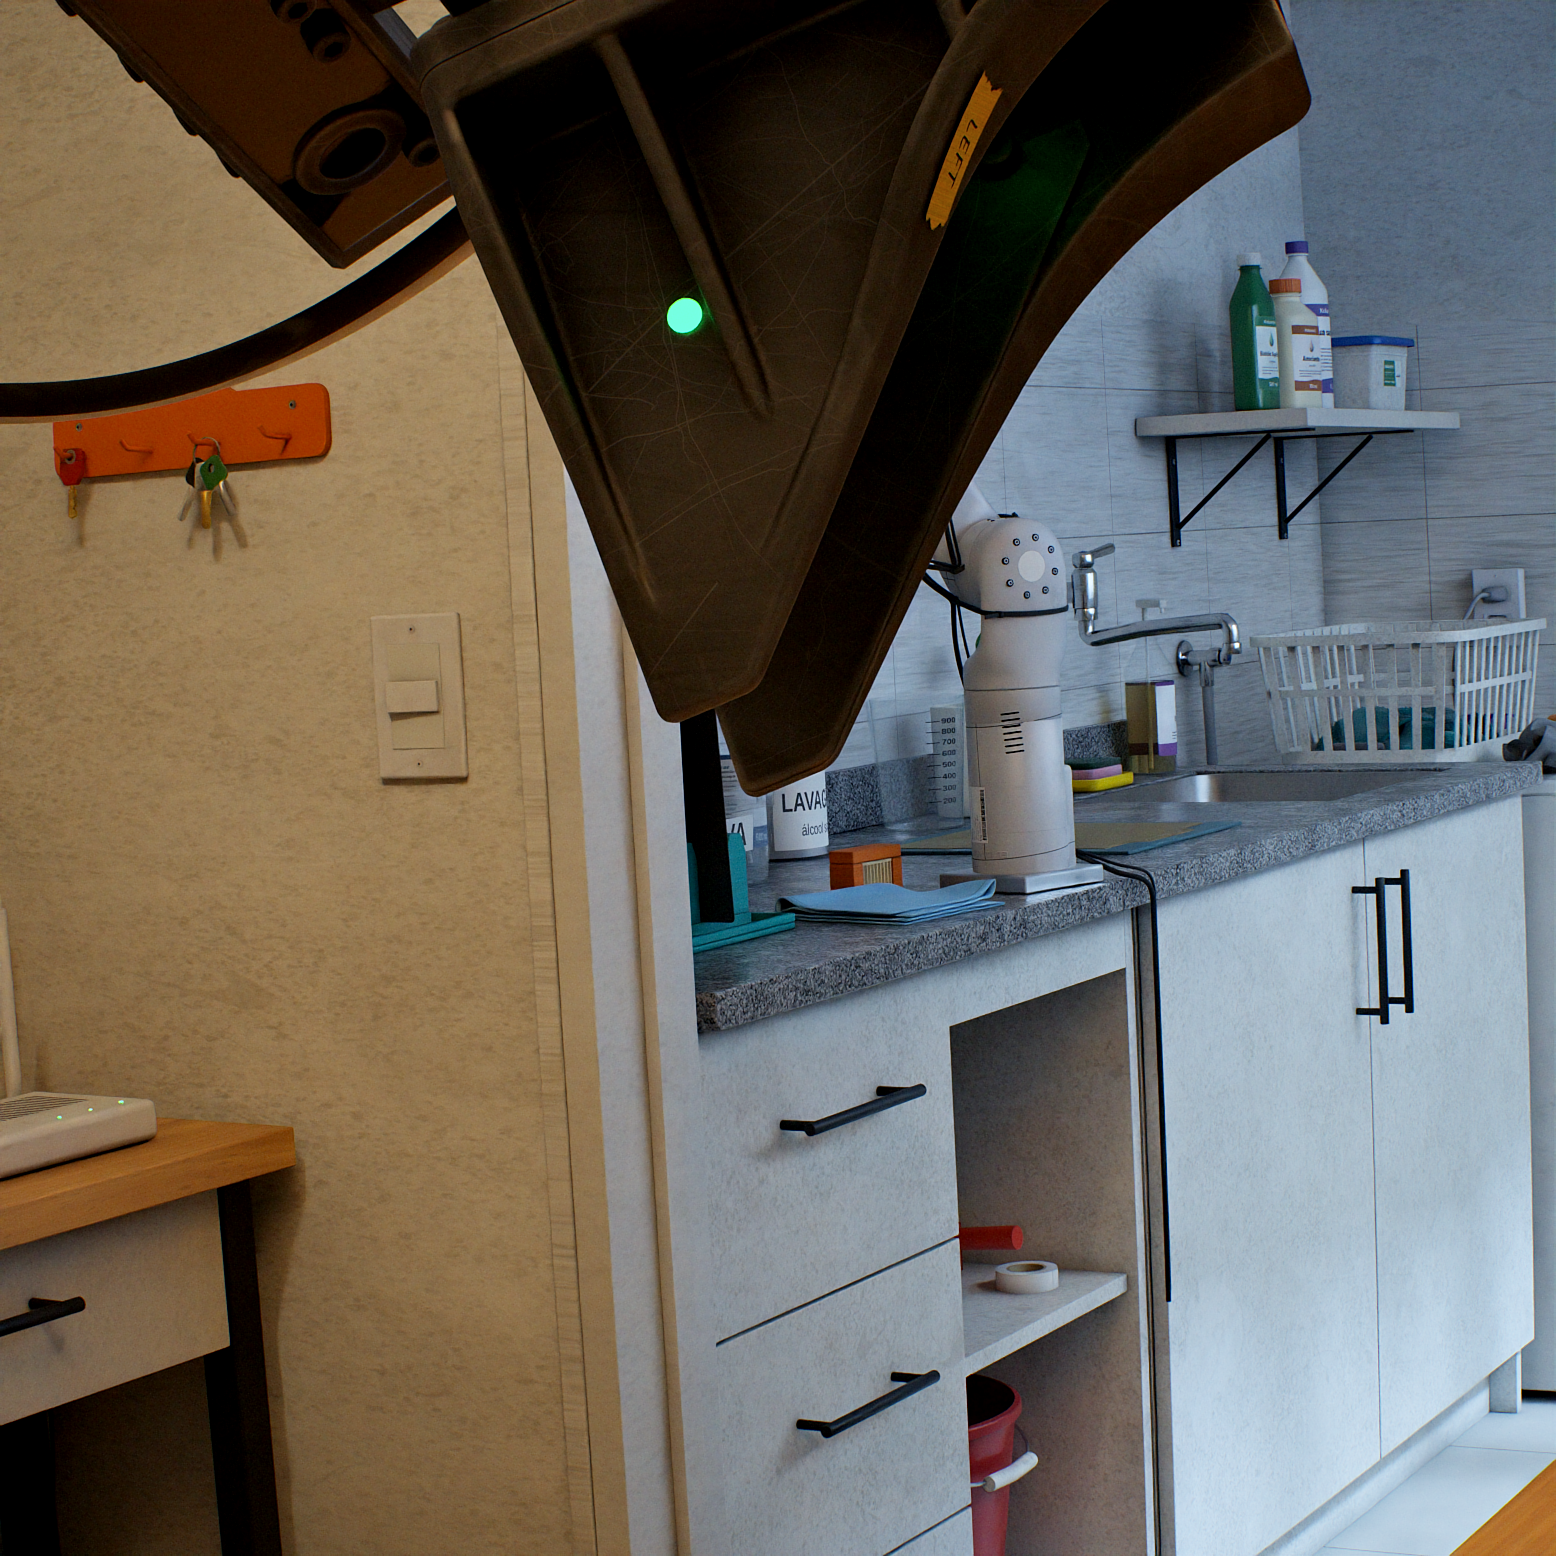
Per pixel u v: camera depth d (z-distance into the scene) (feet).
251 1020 8.270
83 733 8.477
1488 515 16.413
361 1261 8.161
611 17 1.241
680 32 1.259
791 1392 8.718
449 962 7.926
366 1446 8.216
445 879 7.908
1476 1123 13.531
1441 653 14.446
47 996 8.636
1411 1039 12.840
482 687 7.797
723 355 1.259
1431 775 13.555
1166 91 1.380
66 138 8.328
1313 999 11.935
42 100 8.361
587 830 7.641
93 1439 8.719
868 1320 9.079
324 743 8.061
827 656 1.342
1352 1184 12.282
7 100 8.426
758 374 1.248
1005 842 10.110
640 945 7.825
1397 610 16.718
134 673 8.365
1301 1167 11.835
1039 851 10.111
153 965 8.426
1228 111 1.388
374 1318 8.159
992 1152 11.011
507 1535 8.011
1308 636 14.711
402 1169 8.064
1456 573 16.533
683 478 1.253
